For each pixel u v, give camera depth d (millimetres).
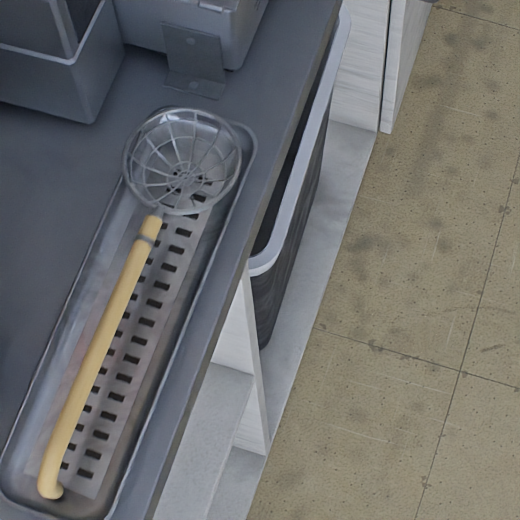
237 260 830
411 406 1688
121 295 774
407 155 1845
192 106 880
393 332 1732
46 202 854
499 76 1895
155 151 863
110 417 786
